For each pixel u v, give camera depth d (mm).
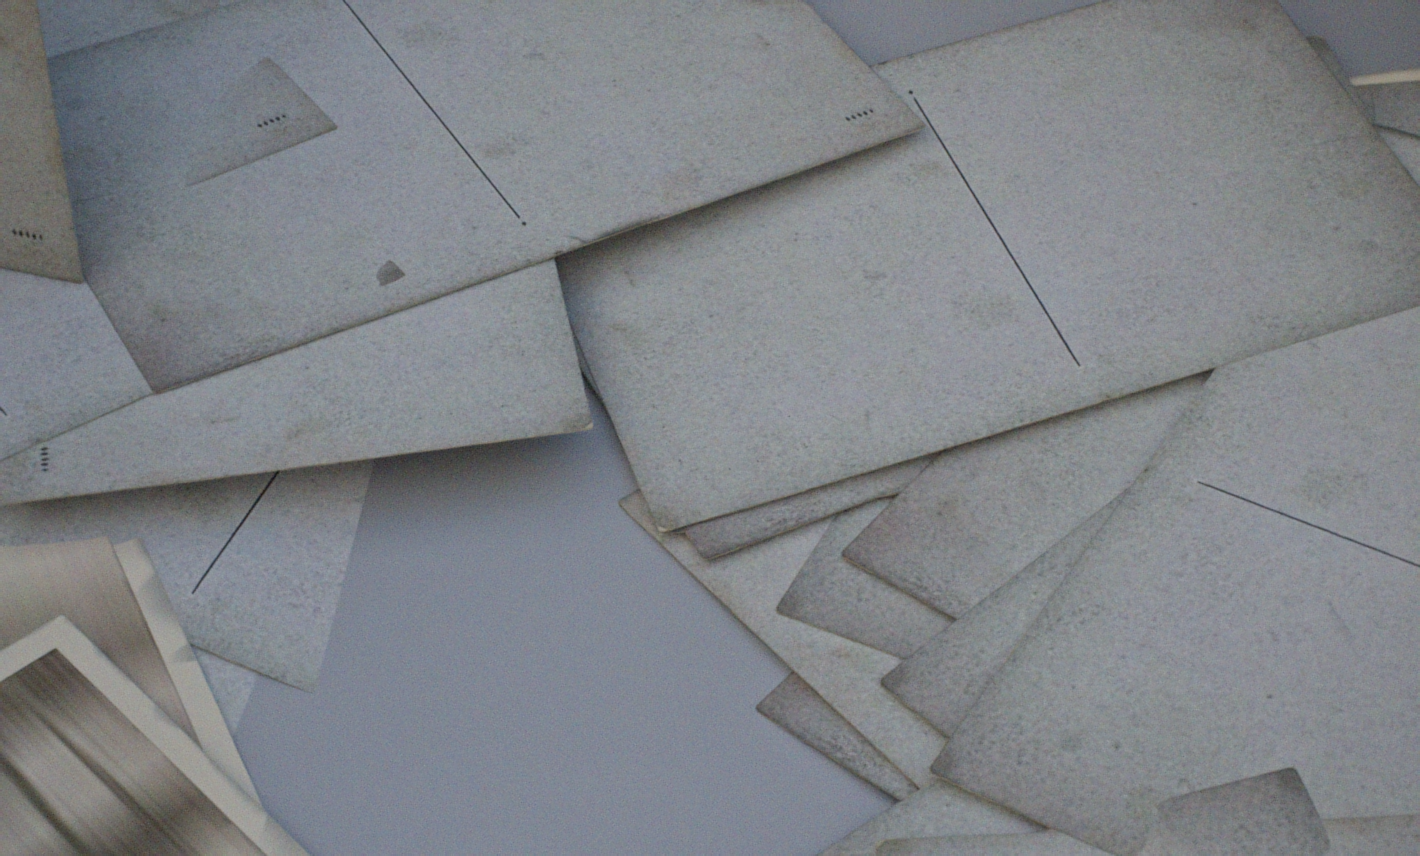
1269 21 511
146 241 475
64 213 458
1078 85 504
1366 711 409
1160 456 445
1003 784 406
